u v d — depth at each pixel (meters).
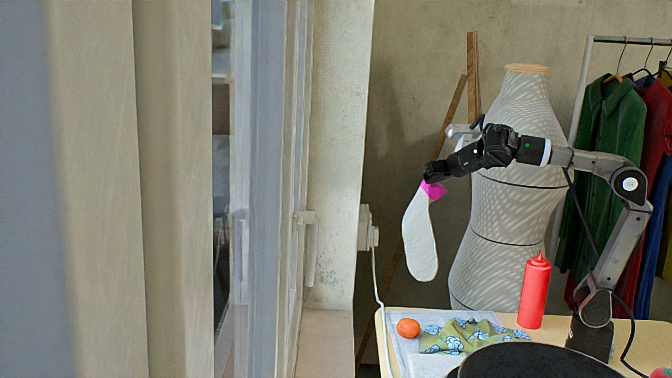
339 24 1.316
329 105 1.370
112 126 0.171
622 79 1.997
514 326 1.401
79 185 0.150
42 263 0.149
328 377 1.249
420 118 2.438
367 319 2.720
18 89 0.136
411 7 2.307
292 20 0.747
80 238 0.153
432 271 1.433
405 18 2.320
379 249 2.615
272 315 0.852
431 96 2.411
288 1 0.740
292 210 0.872
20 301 0.152
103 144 0.165
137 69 0.193
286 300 0.866
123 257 0.186
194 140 0.222
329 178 1.423
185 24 0.200
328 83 1.355
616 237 1.197
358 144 1.397
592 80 2.387
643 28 2.325
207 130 0.245
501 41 2.344
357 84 1.355
